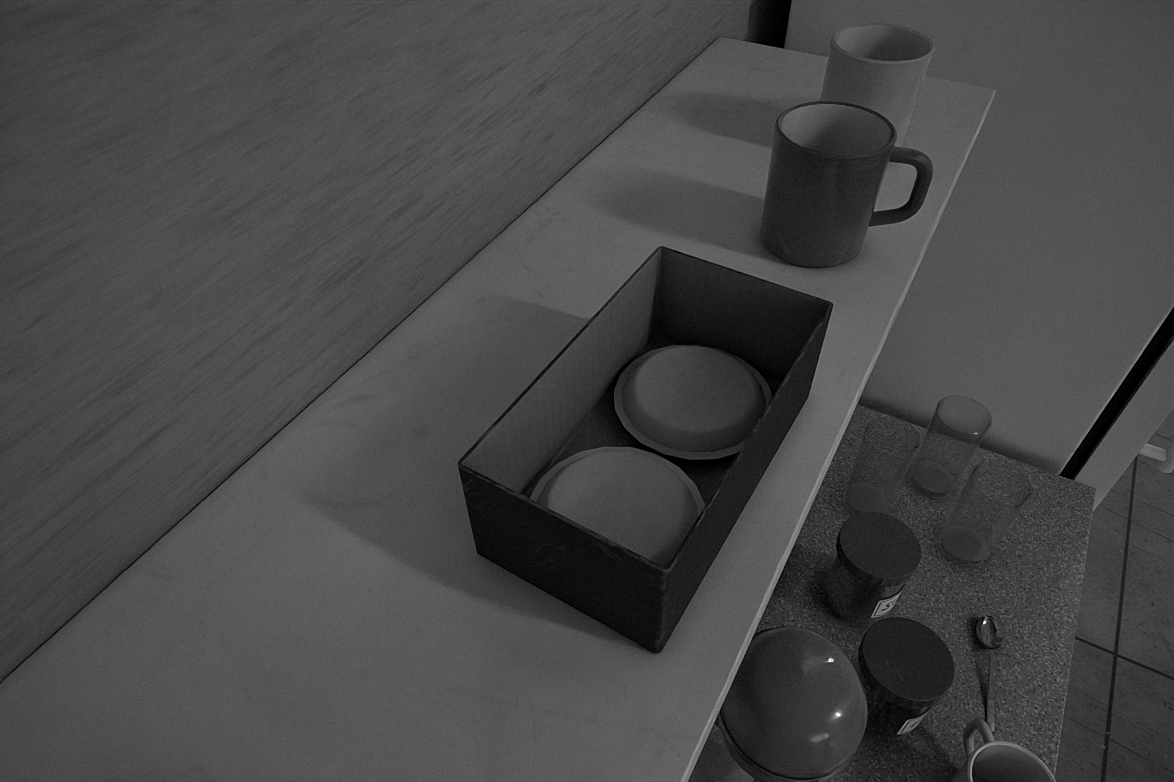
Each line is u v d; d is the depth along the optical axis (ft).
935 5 2.731
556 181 2.190
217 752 1.111
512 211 2.039
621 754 1.098
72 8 0.959
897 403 3.936
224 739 1.124
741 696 1.670
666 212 2.064
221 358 1.357
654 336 1.699
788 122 1.824
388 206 1.602
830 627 3.057
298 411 1.580
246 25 1.175
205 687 1.179
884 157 1.687
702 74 2.656
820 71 2.654
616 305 1.451
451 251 1.858
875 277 1.851
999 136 2.897
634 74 2.386
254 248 1.336
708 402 1.462
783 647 1.703
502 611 1.258
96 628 1.251
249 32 1.183
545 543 1.162
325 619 1.254
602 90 2.241
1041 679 2.895
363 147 1.480
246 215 1.297
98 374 1.162
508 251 1.954
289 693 1.170
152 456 1.301
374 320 1.692
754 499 1.403
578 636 1.225
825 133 1.881
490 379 1.634
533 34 1.842
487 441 1.209
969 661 2.949
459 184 1.792
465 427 1.540
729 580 1.289
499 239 1.992
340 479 1.455
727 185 2.153
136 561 1.339
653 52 2.450
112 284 1.131
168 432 1.312
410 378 1.641
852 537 2.876
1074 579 3.183
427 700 1.158
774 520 1.371
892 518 2.931
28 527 1.149
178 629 1.247
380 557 1.334
